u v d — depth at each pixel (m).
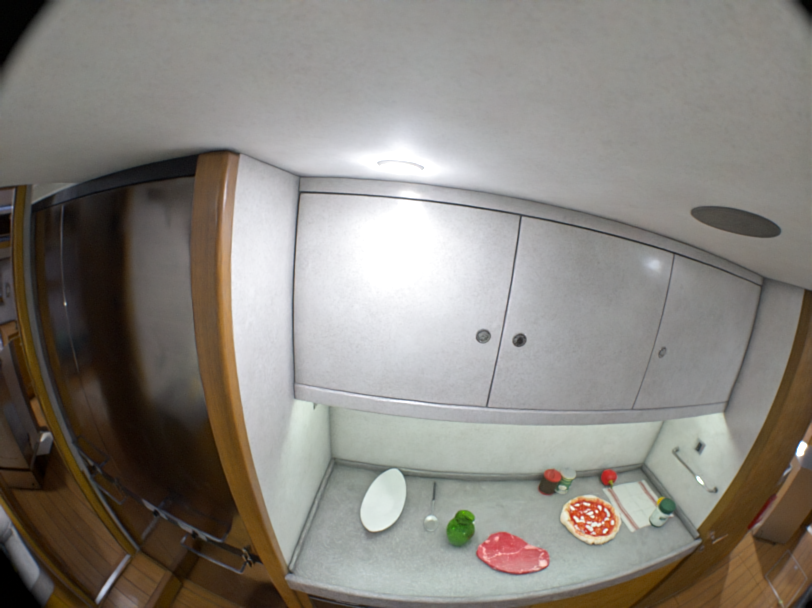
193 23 0.079
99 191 0.374
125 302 0.424
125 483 0.586
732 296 0.683
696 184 0.230
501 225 0.662
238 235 0.442
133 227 0.388
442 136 0.308
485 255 0.679
